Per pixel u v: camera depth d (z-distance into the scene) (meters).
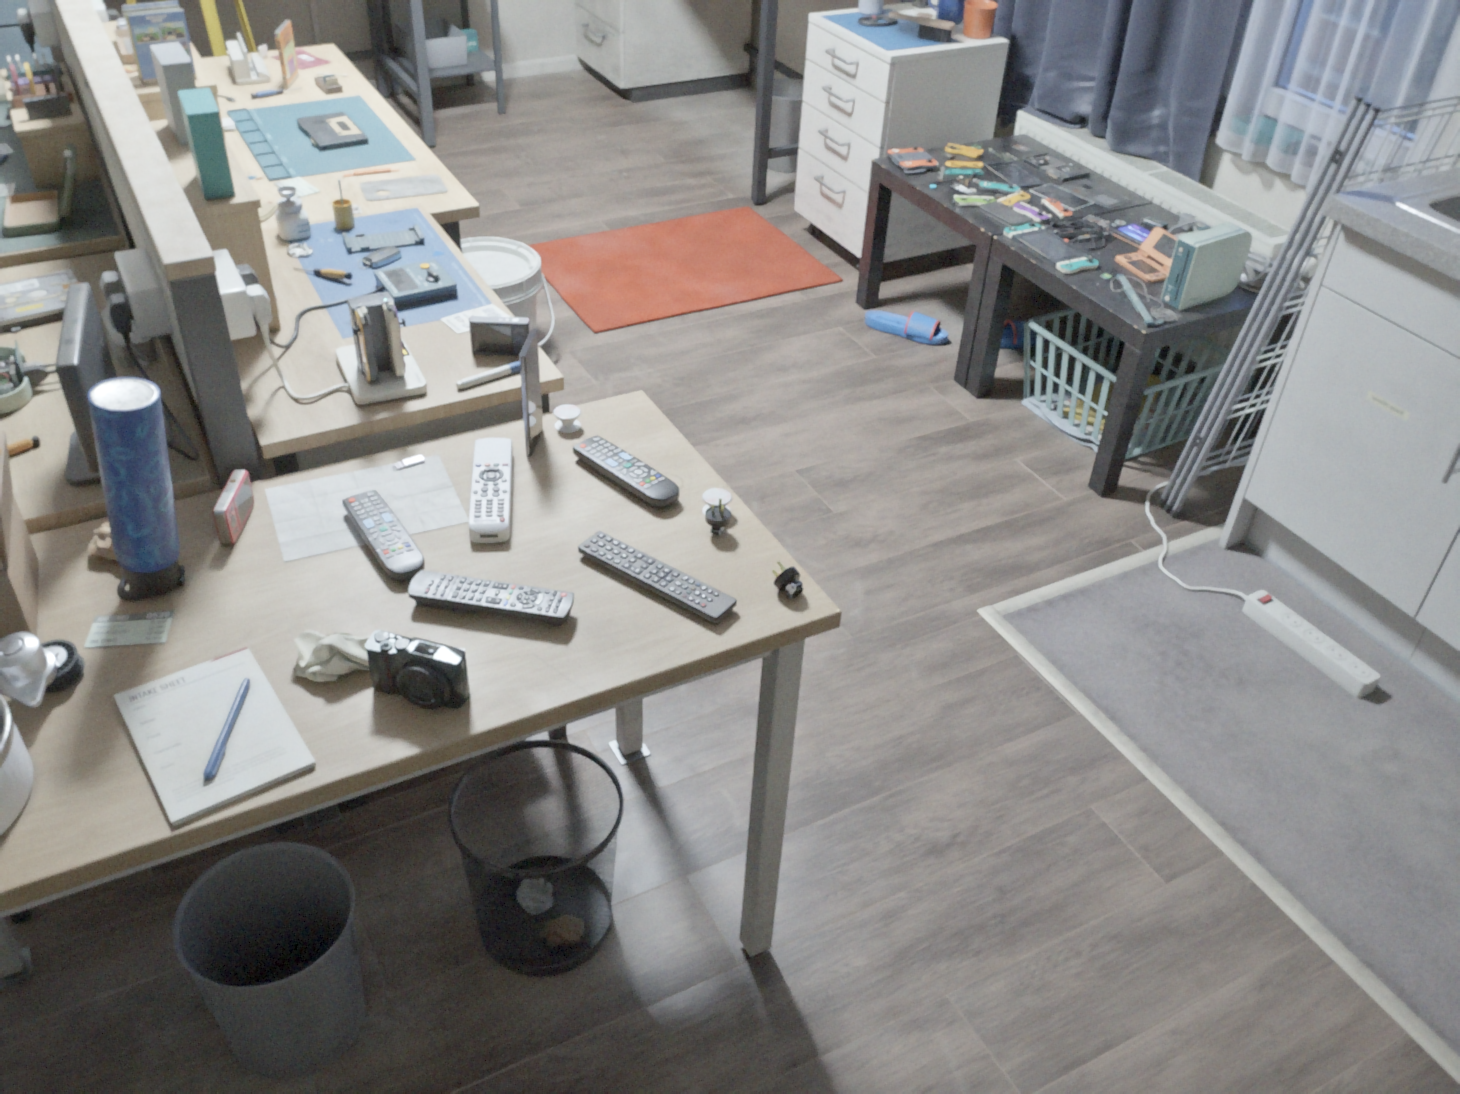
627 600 1.553
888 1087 1.850
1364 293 2.418
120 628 1.471
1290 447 2.673
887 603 2.716
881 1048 1.899
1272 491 2.747
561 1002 1.936
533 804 2.240
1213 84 3.226
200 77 2.421
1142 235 3.159
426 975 1.962
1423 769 2.398
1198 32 3.201
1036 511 3.007
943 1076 1.867
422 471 1.748
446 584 1.521
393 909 2.054
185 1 4.570
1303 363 2.586
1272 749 2.423
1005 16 3.765
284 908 1.890
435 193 2.475
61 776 1.295
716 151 4.743
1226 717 2.487
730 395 3.362
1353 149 2.333
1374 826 2.281
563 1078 1.839
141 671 1.420
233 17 4.677
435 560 1.598
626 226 4.178
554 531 1.655
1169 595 2.779
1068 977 2.009
